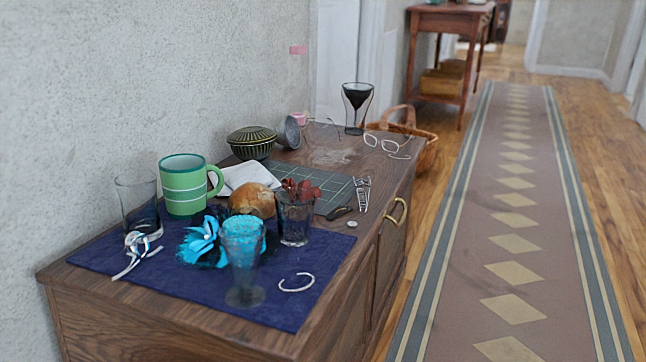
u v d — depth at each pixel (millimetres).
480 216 2086
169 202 900
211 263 755
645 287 1639
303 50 1425
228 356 664
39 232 782
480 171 2576
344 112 2739
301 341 628
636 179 2546
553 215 2117
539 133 3255
